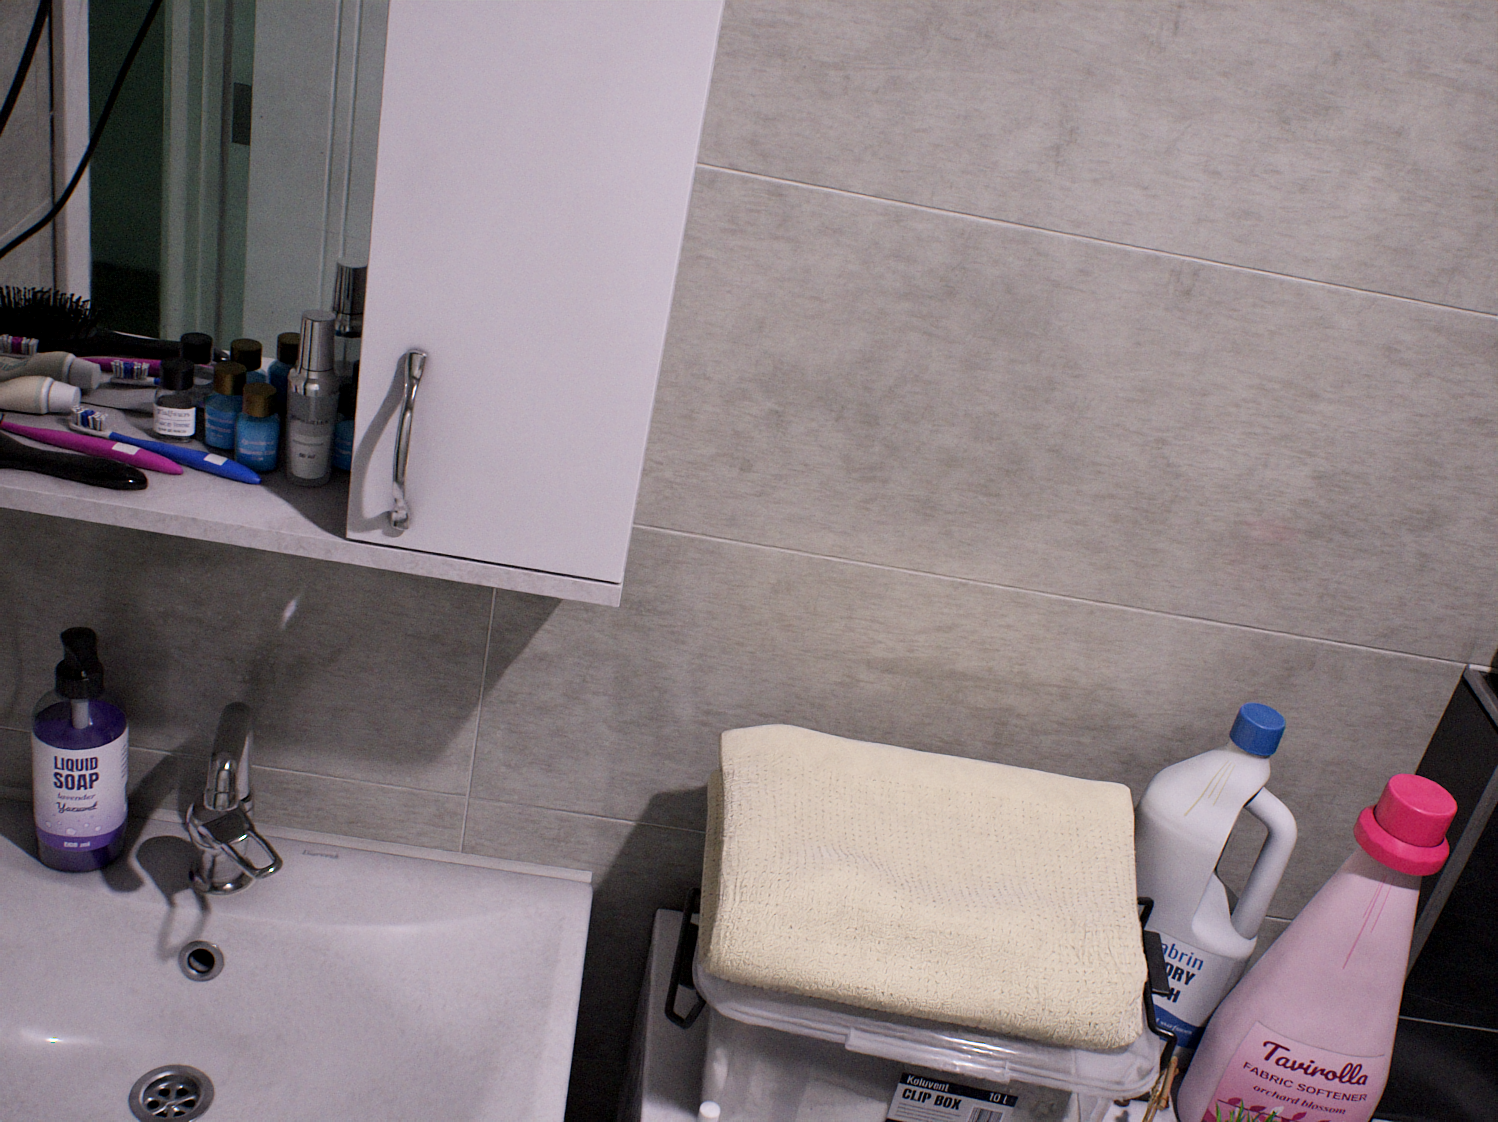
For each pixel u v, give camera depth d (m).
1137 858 1.407
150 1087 1.408
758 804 1.289
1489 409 1.316
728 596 1.397
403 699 1.447
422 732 1.464
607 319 1.113
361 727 1.461
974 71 1.183
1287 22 1.168
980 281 1.261
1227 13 1.165
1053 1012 1.196
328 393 1.216
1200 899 1.385
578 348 1.123
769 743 1.360
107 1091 1.389
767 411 1.313
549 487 1.175
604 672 1.434
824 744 1.375
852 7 1.161
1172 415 1.317
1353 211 1.236
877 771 1.362
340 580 1.387
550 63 1.029
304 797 1.499
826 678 1.439
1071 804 1.372
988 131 1.205
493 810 1.507
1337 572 1.389
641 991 1.547
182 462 1.241
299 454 1.235
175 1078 1.421
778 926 1.187
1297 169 1.220
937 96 1.192
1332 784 1.499
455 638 1.416
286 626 1.409
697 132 1.051
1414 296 1.269
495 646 1.420
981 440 1.327
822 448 1.330
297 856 1.494
